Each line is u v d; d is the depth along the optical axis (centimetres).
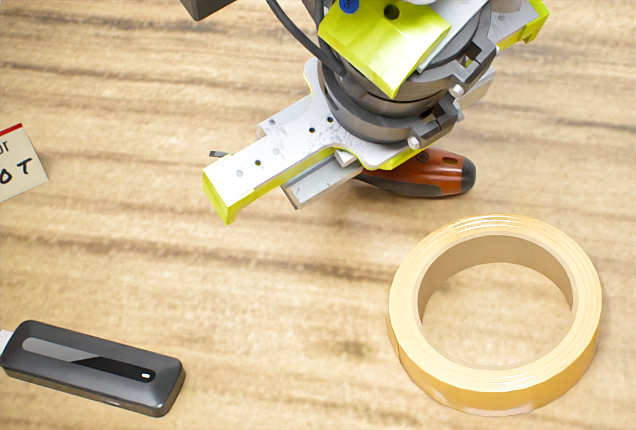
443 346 68.0
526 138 75.2
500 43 67.0
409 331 65.8
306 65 64.4
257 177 62.7
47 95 80.7
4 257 73.9
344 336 68.9
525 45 79.3
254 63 80.6
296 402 66.9
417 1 50.4
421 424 65.6
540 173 73.7
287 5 83.1
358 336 68.8
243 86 79.6
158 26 83.2
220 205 63.5
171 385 67.1
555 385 64.4
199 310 70.7
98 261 73.2
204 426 66.7
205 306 70.8
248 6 83.4
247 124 77.8
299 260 71.9
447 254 68.7
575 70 77.8
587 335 64.7
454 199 73.3
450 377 64.1
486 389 63.6
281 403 67.0
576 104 76.3
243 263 72.2
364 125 60.6
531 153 74.6
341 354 68.3
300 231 73.0
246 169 62.7
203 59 81.2
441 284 70.2
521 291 69.4
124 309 71.2
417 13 53.3
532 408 65.2
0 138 74.2
